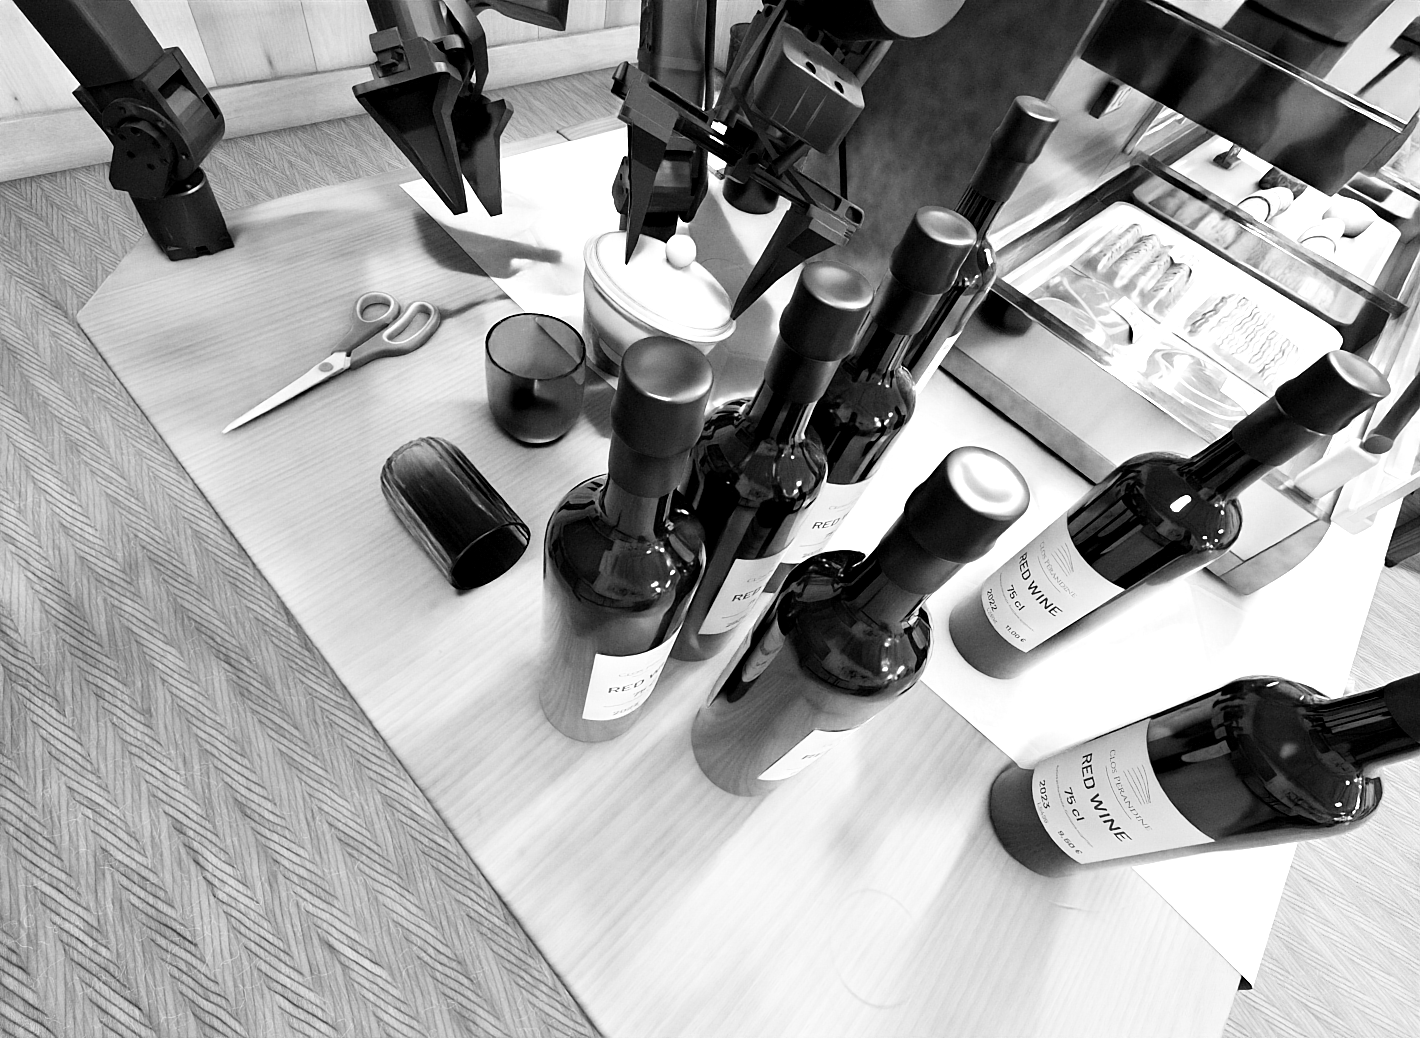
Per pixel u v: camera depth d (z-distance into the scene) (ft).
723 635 1.482
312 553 1.540
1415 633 5.674
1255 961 1.466
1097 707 1.750
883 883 1.398
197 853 3.104
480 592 1.573
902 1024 1.265
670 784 1.420
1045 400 2.179
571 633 1.009
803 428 1.022
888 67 1.998
